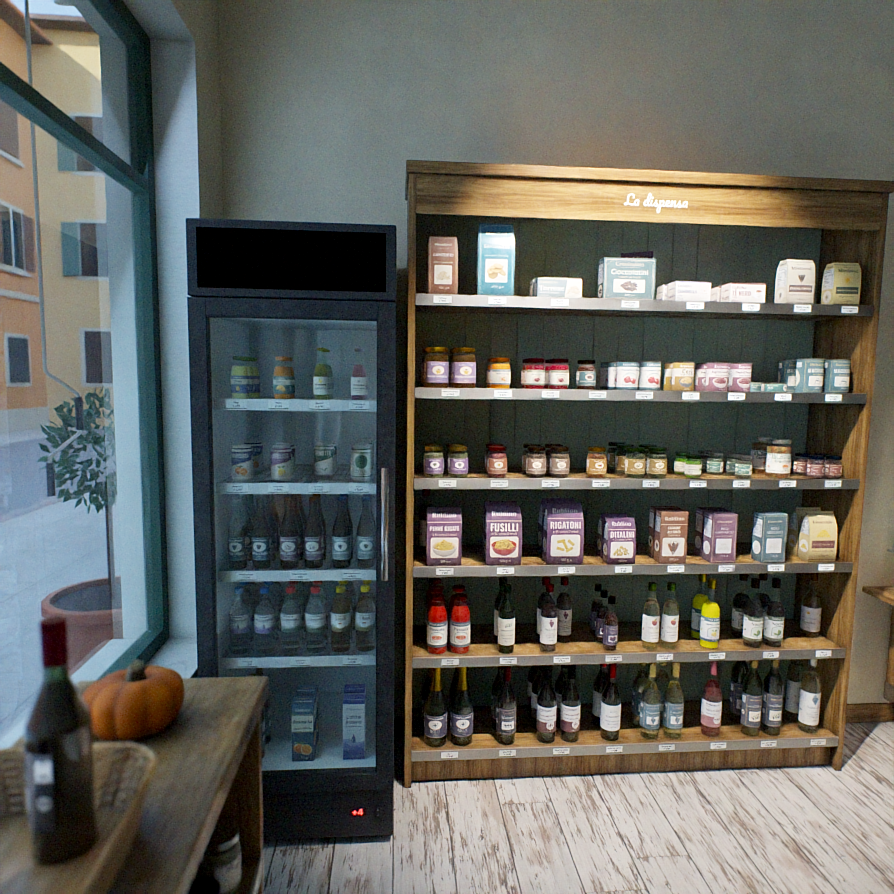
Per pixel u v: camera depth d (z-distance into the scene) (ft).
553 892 6.217
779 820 7.295
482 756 7.804
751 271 8.546
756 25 8.274
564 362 7.654
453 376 7.448
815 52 8.374
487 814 7.325
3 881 2.498
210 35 7.399
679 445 8.719
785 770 8.245
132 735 3.420
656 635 7.922
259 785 4.263
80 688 4.083
